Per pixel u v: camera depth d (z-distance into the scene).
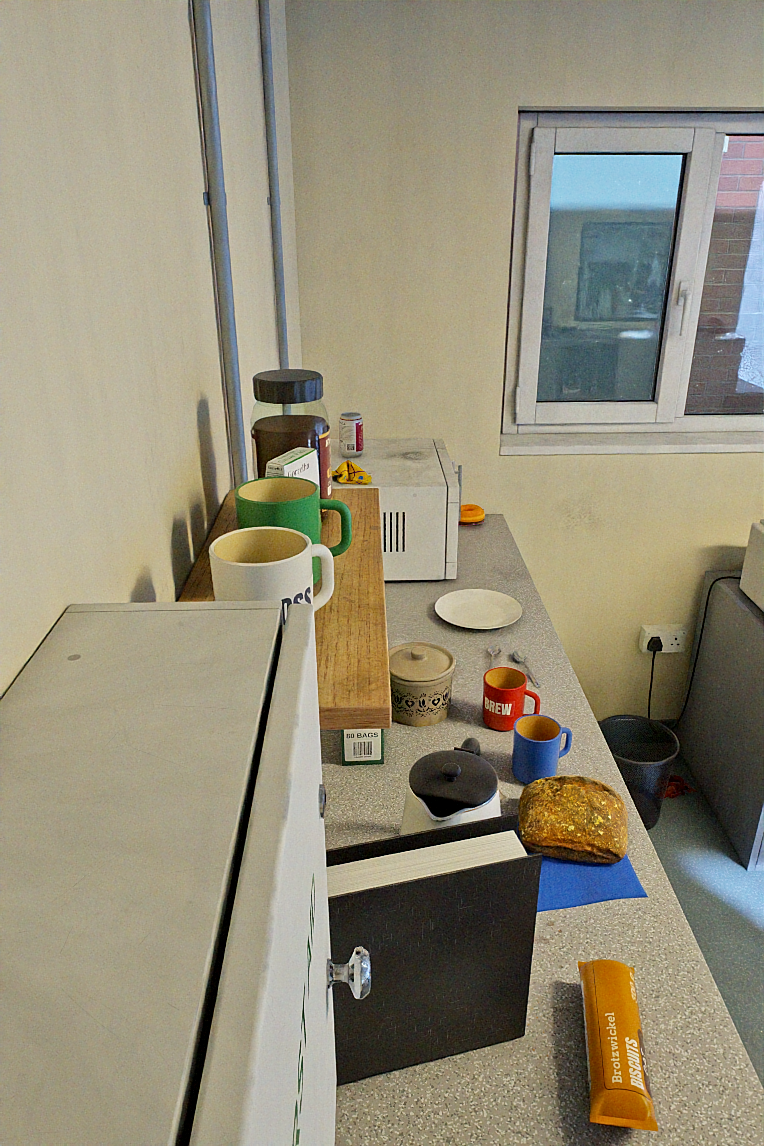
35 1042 0.238
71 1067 0.231
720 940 2.199
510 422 2.636
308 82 2.094
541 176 2.318
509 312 2.493
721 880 2.394
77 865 0.302
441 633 1.880
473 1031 0.937
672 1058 0.944
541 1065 0.936
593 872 1.206
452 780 1.051
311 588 0.660
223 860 0.304
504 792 1.371
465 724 1.551
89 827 0.320
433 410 2.464
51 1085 0.227
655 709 2.954
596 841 1.199
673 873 2.419
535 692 1.652
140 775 0.350
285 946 0.312
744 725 2.428
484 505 2.598
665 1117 0.883
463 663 1.757
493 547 2.351
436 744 1.493
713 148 2.324
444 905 0.840
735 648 2.479
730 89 2.136
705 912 2.286
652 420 2.628
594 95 2.130
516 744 1.373
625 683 2.902
